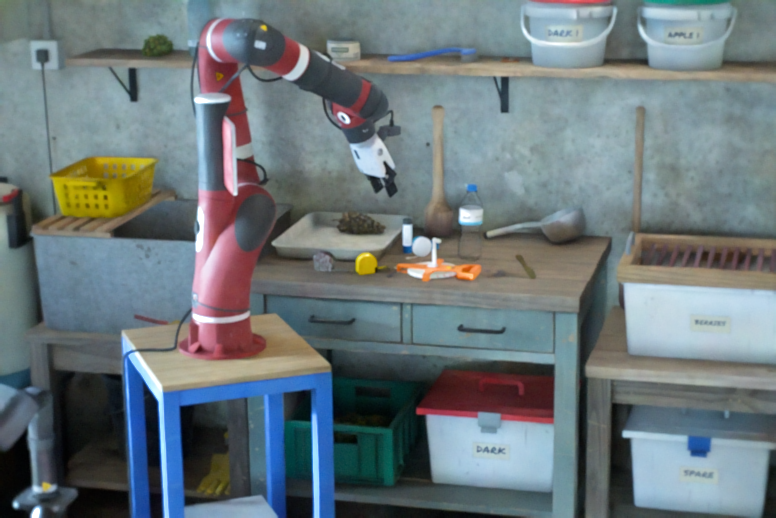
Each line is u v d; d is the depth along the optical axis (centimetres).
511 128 461.6
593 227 462.8
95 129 493.8
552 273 423.0
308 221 471.9
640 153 450.4
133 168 493.8
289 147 479.7
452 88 463.0
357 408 479.1
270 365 380.0
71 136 496.3
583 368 473.9
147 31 481.7
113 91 489.2
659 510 434.2
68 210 453.8
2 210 471.3
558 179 461.9
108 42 485.7
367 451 440.5
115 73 473.2
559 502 418.2
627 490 447.6
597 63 433.9
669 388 413.8
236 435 444.5
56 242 445.4
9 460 492.7
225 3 473.6
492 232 458.5
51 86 493.9
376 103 404.8
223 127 376.5
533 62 439.3
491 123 462.7
